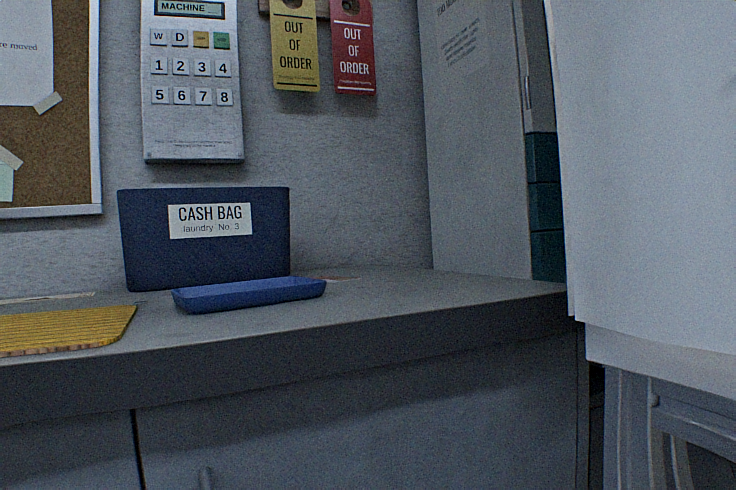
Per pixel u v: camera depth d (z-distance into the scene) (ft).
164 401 0.955
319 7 2.861
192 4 2.498
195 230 2.171
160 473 1.037
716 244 0.733
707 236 0.743
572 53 1.022
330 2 2.813
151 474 1.029
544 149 2.211
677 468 0.991
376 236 3.060
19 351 0.905
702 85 0.740
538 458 1.466
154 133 2.431
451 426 1.337
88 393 0.899
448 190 2.877
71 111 2.336
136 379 0.935
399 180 3.130
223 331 1.086
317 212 2.906
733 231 0.713
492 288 1.535
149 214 2.092
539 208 2.193
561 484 1.509
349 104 2.997
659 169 0.814
